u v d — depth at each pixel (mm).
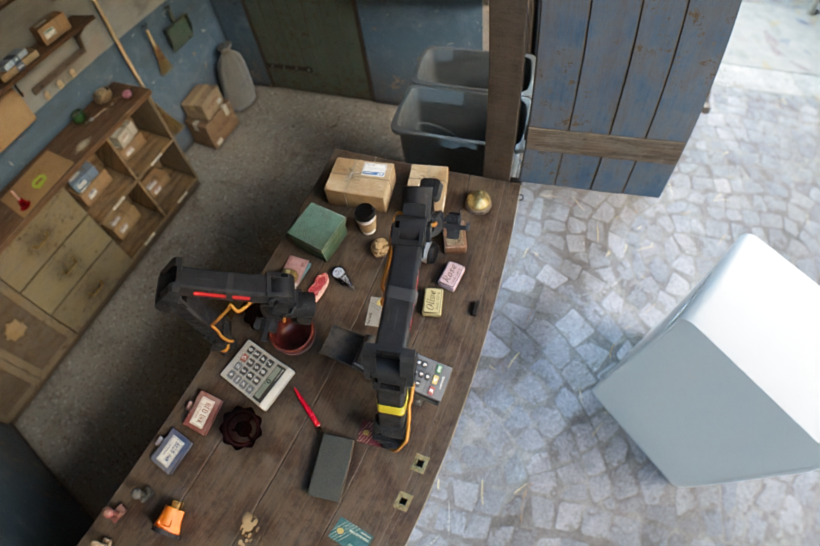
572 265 1653
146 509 736
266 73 3394
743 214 1413
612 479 922
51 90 2179
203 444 860
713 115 1897
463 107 1630
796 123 1570
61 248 1911
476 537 950
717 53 669
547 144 1063
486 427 1266
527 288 1658
